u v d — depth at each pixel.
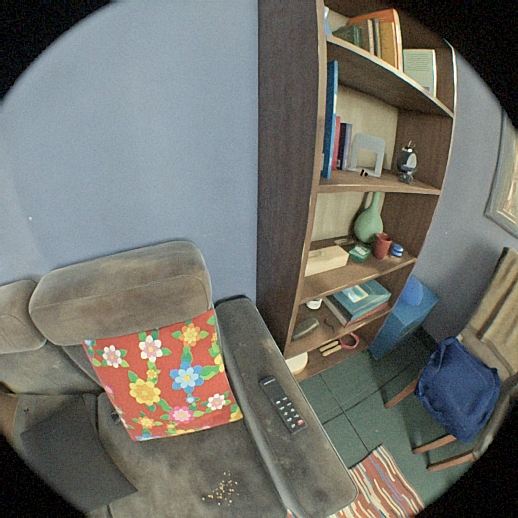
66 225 0.482
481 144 0.525
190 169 0.550
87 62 0.255
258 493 0.375
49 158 0.358
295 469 0.341
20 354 0.410
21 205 0.374
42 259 0.491
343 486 0.284
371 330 1.119
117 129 0.409
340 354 1.121
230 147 0.552
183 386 0.488
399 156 0.578
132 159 0.472
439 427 0.669
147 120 0.428
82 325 0.413
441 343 0.666
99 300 0.414
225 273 0.803
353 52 0.240
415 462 0.555
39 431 0.321
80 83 0.285
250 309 0.784
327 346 1.146
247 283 0.871
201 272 0.506
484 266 0.702
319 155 0.357
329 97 0.345
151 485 0.360
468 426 0.350
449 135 0.447
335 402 0.968
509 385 0.430
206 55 0.368
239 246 0.757
